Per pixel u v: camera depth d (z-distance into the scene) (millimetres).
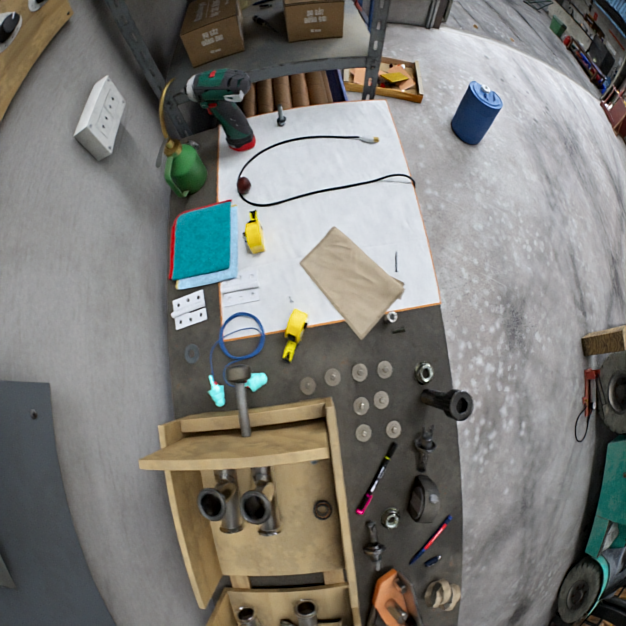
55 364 232
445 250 1394
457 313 1341
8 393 129
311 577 417
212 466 267
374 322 487
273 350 485
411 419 461
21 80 82
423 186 1457
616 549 496
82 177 288
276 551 406
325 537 409
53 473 167
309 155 545
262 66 477
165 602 298
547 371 1274
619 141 1652
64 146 236
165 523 390
